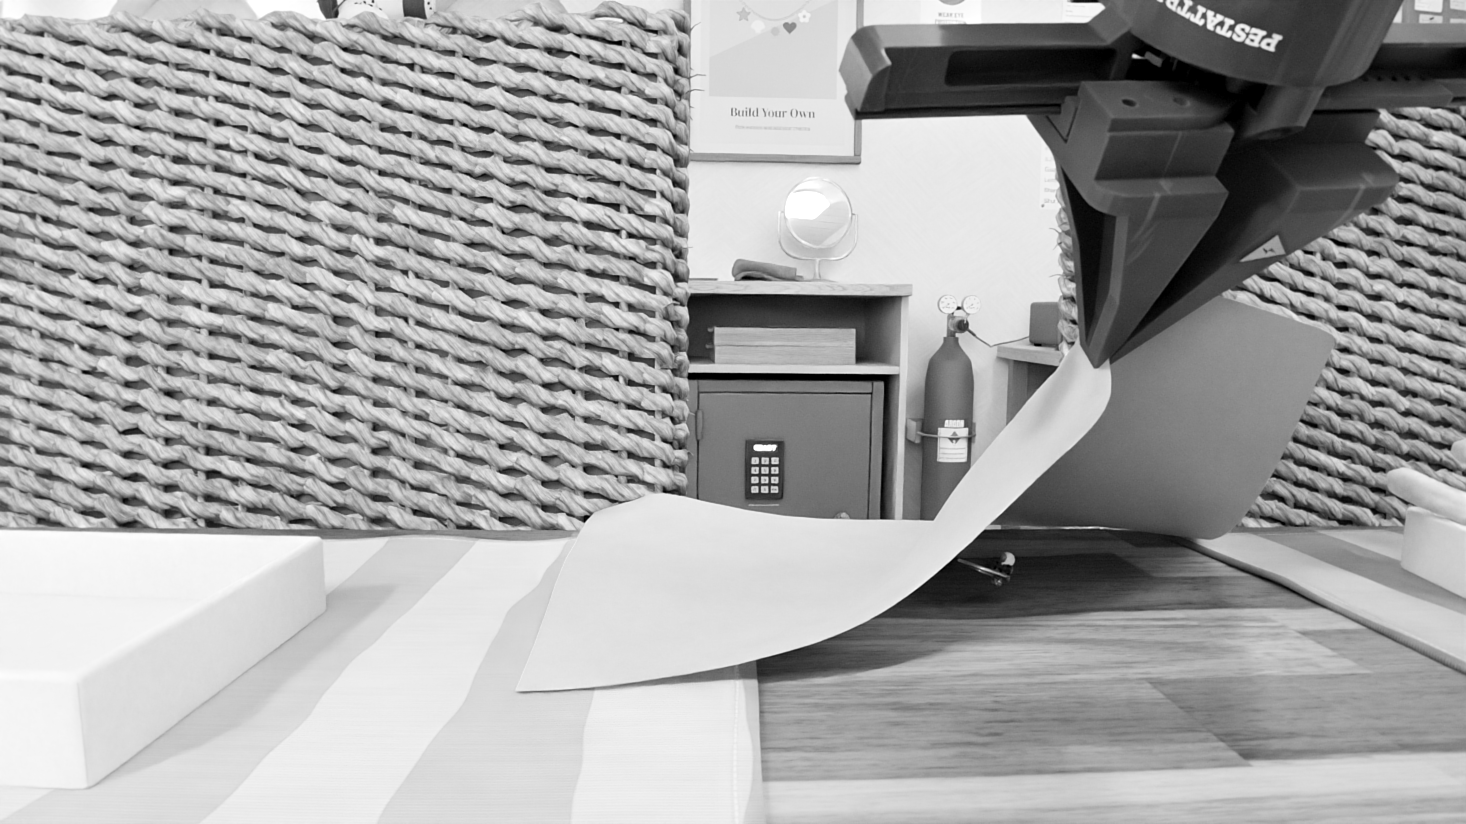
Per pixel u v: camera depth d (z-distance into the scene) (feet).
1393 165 1.653
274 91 1.561
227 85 1.550
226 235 1.548
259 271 1.558
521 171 1.541
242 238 1.537
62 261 1.514
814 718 0.783
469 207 1.540
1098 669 0.892
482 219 1.558
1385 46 0.678
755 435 7.963
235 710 0.767
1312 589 1.120
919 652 0.938
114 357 1.538
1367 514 1.629
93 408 1.517
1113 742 0.736
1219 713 0.789
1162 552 1.337
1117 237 0.696
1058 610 1.072
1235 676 0.871
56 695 0.619
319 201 1.564
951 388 8.824
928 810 0.635
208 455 1.547
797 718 0.783
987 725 0.769
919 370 9.448
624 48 1.525
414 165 1.541
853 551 1.322
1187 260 0.770
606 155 1.539
